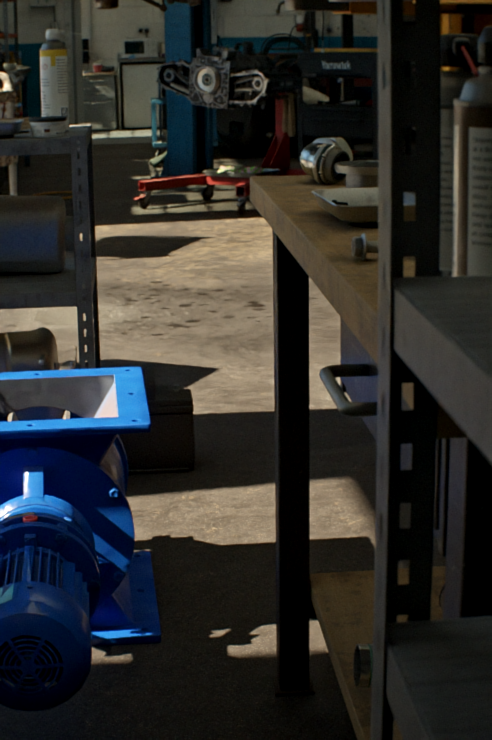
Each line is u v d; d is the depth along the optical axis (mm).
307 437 2042
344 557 2729
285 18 13687
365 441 3512
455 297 697
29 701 1831
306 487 2062
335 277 1191
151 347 4625
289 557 2090
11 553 2049
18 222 3209
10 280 3210
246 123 13091
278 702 2124
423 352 659
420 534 803
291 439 2040
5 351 3286
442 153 875
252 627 2408
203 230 7424
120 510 2301
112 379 2586
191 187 9618
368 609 2005
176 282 5848
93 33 16350
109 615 2376
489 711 697
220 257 6494
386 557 768
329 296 1233
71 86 13685
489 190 798
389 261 727
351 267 1199
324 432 3599
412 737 712
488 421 539
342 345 1348
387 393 748
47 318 5144
